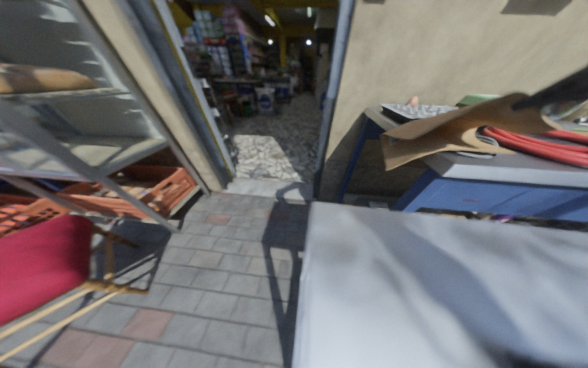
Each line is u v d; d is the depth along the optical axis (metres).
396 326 0.129
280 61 8.779
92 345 0.551
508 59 0.488
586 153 0.243
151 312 0.629
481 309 0.140
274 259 0.820
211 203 1.160
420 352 0.117
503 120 0.207
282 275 0.754
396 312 0.137
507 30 0.444
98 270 0.756
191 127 0.861
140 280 0.726
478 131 0.372
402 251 0.185
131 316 0.618
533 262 0.177
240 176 1.462
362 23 0.466
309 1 4.030
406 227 0.214
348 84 0.590
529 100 0.179
